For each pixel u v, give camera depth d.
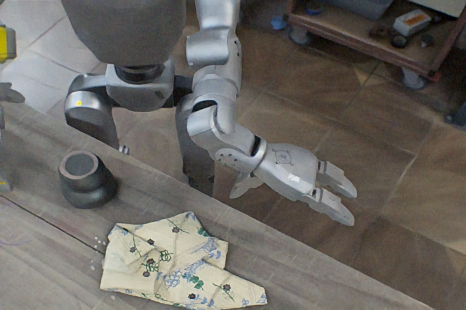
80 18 0.922
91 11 0.895
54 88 2.075
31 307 0.879
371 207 1.800
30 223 0.956
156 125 1.981
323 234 1.752
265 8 2.289
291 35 2.153
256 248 0.928
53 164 1.019
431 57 1.924
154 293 0.870
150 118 1.998
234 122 0.750
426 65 1.879
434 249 1.721
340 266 0.910
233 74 0.770
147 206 0.972
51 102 2.040
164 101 1.152
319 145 1.932
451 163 1.885
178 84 1.159
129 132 1.966
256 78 2.092
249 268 0.910
